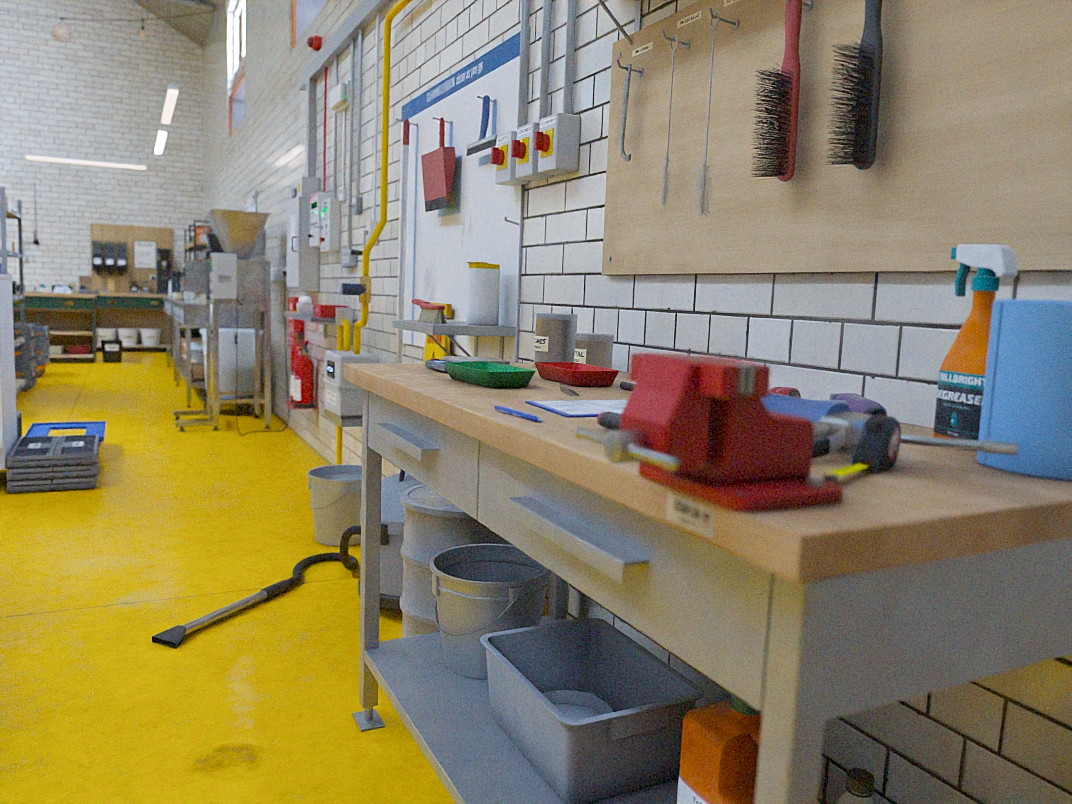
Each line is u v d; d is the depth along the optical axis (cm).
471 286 260.2
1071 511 79.4
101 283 1256.9
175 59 1264.9
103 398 751.1
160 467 479.2
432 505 230.5
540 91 239.1
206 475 464.0
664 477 78.8
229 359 673.9
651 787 148.2
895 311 133.4
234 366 676.3
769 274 159.5
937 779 127.6
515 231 259.8
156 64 1254.2
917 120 126.7
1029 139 110.8
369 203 418.0
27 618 258.1
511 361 264.3
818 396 148.8
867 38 129.6
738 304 167.8
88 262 1247.7
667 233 186.1
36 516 369.7
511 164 248.3
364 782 179.6
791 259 151.6
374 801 173.0
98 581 293.0
